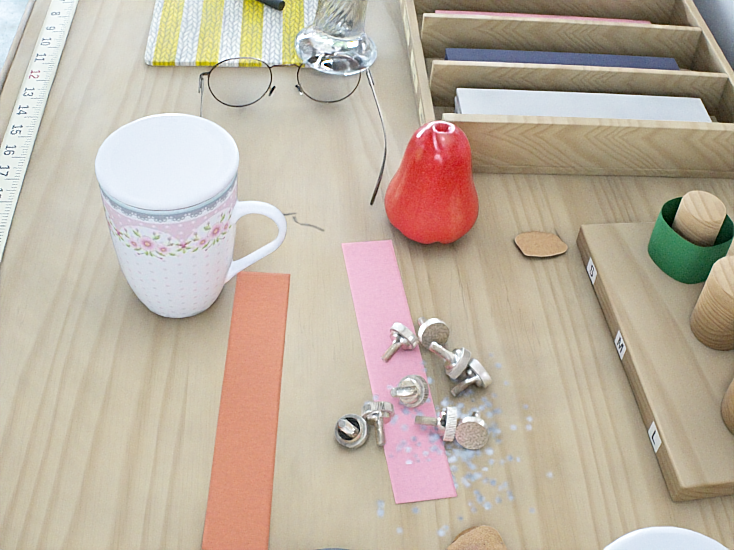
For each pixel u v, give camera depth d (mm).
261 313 637
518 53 821
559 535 538
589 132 729
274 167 739
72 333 613
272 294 649
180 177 555
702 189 761
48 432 559
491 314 651
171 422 572
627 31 836
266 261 670
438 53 842
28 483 534
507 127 721
